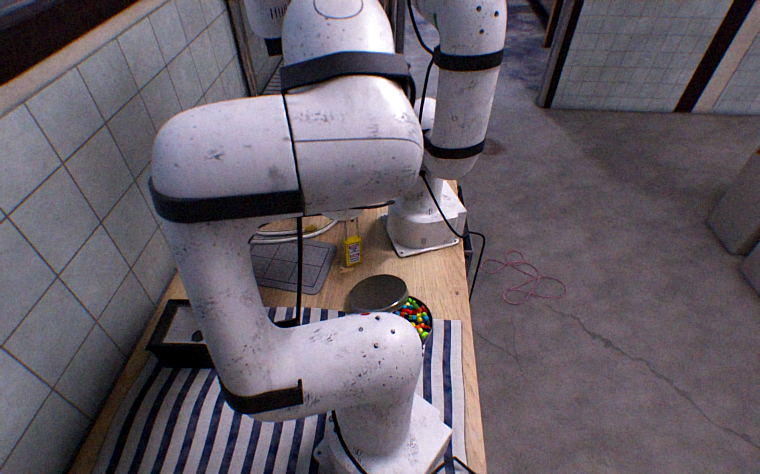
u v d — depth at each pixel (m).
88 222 0.564
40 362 0.498
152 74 0.689
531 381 1.478
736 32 2.489
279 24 0.493
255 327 0.312
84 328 0.566
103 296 0.600
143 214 0.684
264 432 0.577
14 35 0.443
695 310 1.695
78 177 0.543
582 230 2.031
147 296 0.706
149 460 0.551
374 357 0.351
